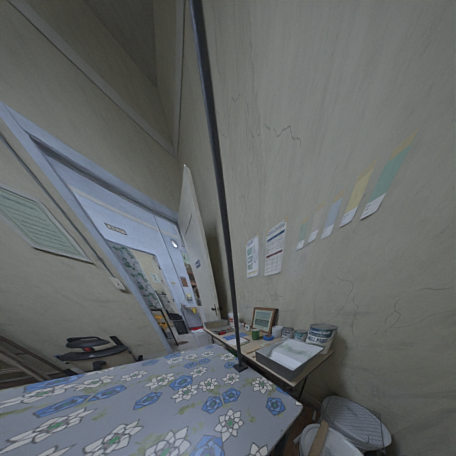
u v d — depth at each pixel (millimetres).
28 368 1428
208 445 252
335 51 615
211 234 1592
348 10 591
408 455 614
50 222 1352
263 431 274
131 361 1690
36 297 1434
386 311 613
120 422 312
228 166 1090
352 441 669
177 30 1141
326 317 808
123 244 2826
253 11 792
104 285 1579
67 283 1473
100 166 1416
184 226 1597
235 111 947
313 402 1143
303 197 740
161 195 1633
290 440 928
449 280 509
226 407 334
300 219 771
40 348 1550
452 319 526
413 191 520
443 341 551
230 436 266
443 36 488
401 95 526
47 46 1281
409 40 518
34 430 321
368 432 674
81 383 455
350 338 746
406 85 521
